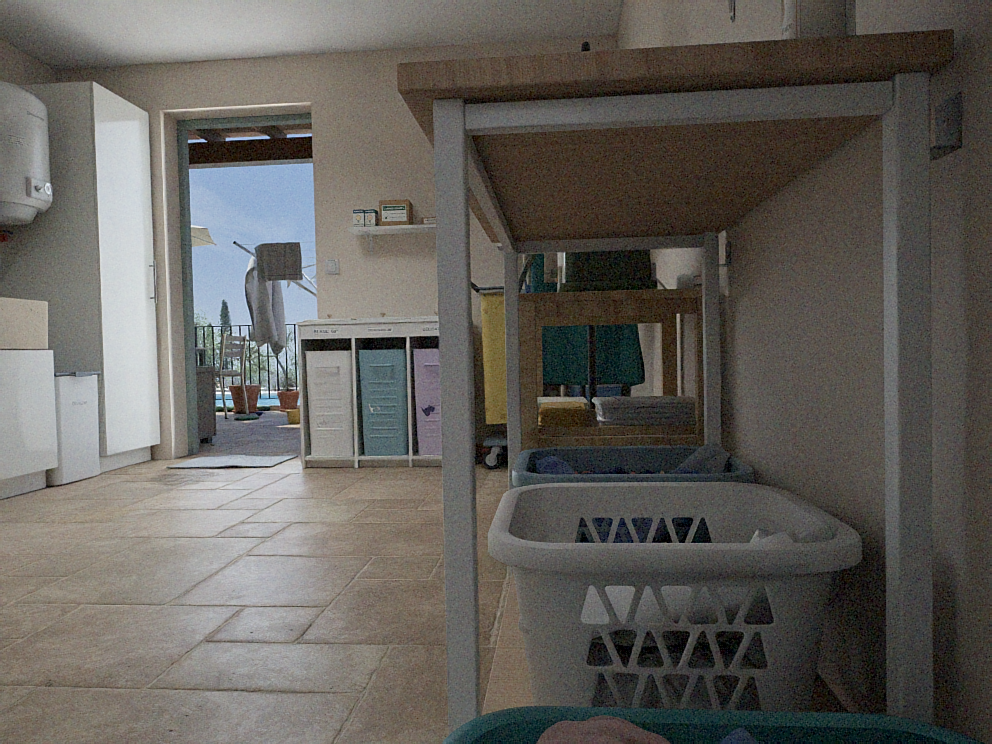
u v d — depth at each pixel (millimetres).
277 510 2733
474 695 673
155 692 1256
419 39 3906
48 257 3696
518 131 672
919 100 621
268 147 6224
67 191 3675
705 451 1302
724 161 907
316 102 4067
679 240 1458
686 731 584
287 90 4081
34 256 3703
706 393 1459
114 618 1622
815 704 846
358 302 4079
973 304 603
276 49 3992
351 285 4080
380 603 1681
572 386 3552
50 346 3709
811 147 852
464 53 3981
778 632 722
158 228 4177
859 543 716
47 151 3516
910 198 624
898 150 624
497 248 3996
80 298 3686
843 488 890
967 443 616
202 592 1789
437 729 1110
